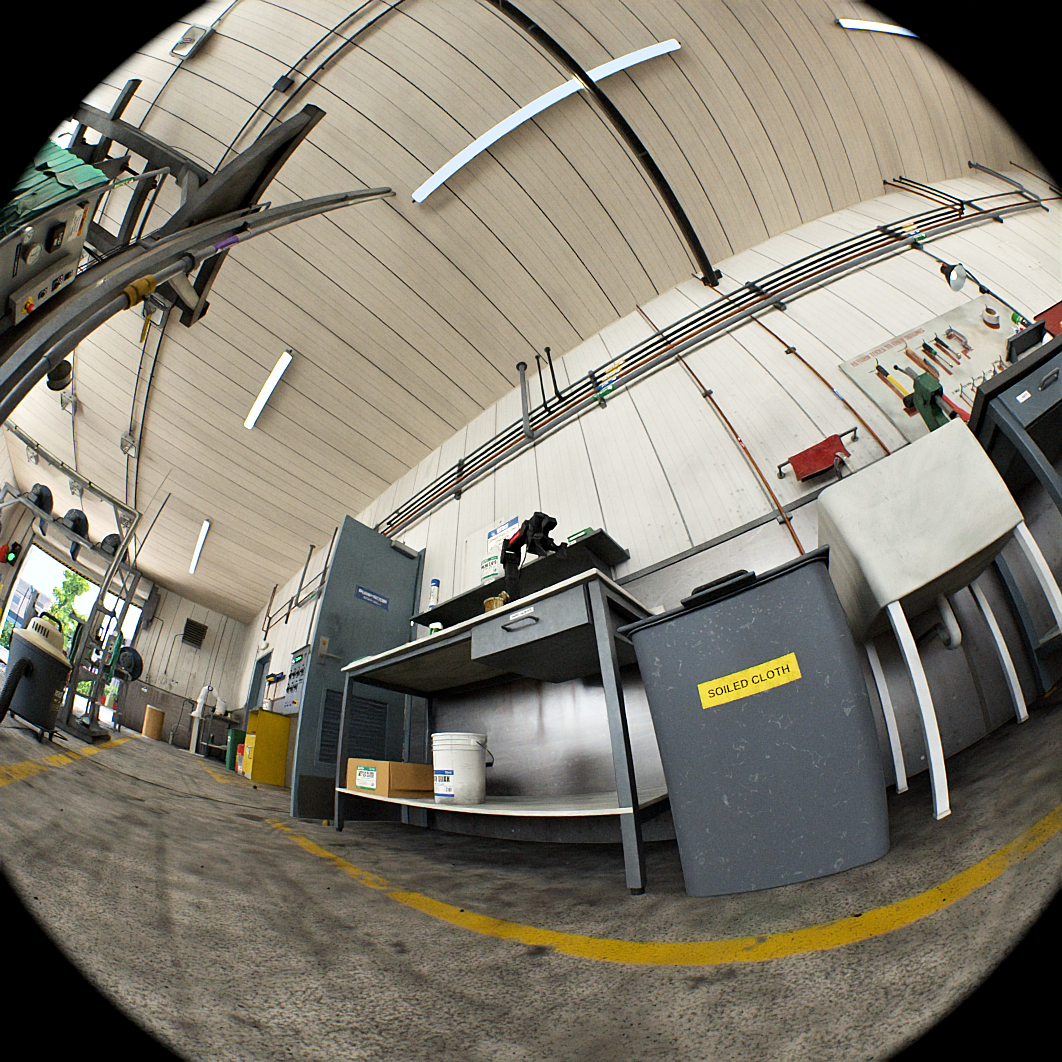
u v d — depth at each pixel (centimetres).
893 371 116.3
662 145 162.6
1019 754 23.6
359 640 227.9
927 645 79.2
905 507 61.8
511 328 295.6
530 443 282.7
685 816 60.5
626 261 247.3
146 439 310.5
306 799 148.1
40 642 58.7
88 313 27.5
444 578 273.5
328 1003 14.7
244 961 16.2
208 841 59.0
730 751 61.7
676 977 23.3
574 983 26.0
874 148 103.8
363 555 259.7
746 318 197.1
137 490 374.1
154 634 559.3
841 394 136.7
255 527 481.9
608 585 113.9
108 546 372.3
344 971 23.3
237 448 359.1
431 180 178.3
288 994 13.5
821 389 145.3
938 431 58.4
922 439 61.5
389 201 191.3
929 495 57.7
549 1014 19.0
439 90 122.2
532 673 142.8
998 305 66.8
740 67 87.7
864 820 37.9
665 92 123.4
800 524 131.3
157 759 183.6
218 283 203.4
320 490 436.0
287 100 93.4
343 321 268.0
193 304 167.7
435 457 389.8
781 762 54.3
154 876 24.4
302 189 164.1
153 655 537.7
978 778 31.4
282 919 33.3
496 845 130.8
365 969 25.4
